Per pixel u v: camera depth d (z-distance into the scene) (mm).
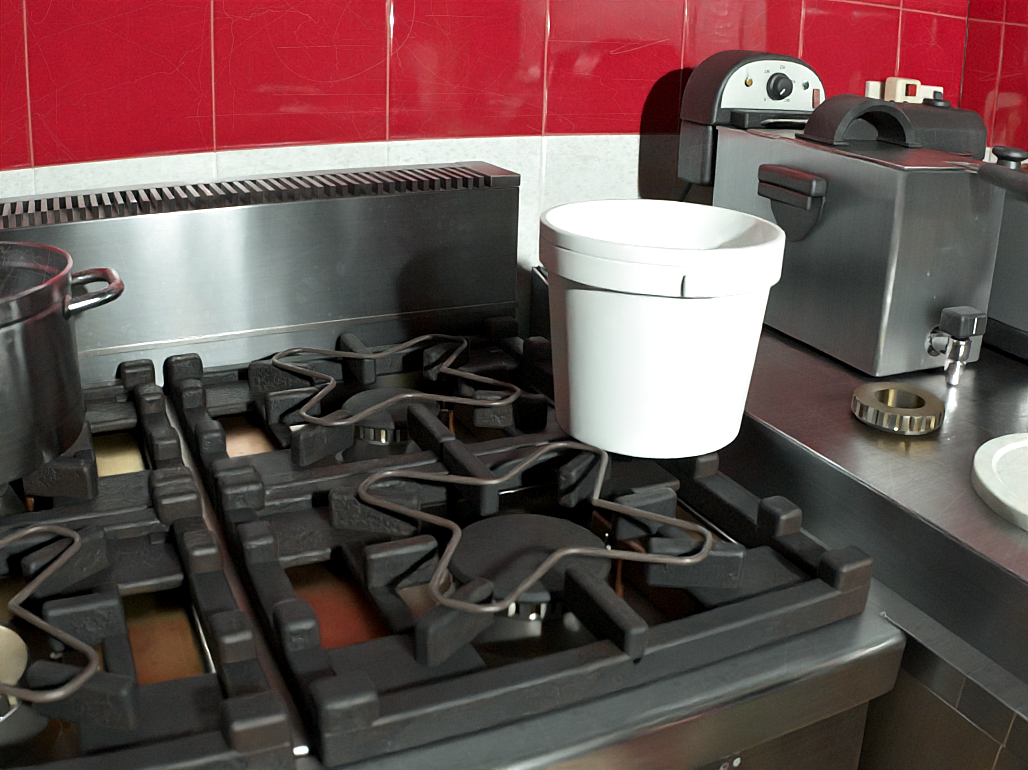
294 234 1003
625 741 552
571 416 811
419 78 1138
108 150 1015
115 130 1011
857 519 758
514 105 1200
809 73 1149
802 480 814
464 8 1131
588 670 567
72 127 989
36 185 993
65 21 947
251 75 1055
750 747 645
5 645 571
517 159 1227
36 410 711
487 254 1104
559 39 1195
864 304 948
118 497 752
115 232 922
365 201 1023
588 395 786
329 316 1049
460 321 1118
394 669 572
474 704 538
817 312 1014
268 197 985
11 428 692
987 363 1019
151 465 834
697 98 1141
